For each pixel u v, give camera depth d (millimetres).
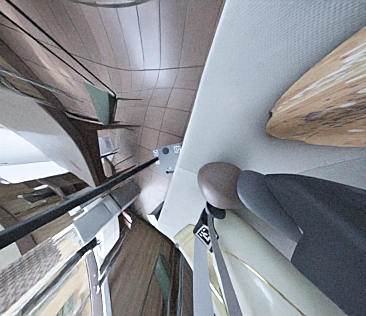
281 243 101
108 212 807
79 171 610
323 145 68
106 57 988
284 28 63
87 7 909
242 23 67
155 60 732
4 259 1609
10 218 1937
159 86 804
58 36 1208
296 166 74
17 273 1483
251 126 76
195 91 691
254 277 64
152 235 1735
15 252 1637
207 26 552
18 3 1278
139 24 730
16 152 765
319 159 70
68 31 1109
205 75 80
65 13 1043
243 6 67
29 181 2127
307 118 54
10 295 1405
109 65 1006
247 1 67
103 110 663
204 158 114
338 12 60
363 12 59
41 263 1510
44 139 538
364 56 51
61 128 372
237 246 71
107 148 1292
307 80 57
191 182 130
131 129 1069
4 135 800
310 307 61
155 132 985
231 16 69
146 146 1088
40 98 1822
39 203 2009
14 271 1508
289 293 62
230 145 95
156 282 1421
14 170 768
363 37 53
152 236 1720
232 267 69
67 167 702
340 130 55
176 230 205
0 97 417
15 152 763
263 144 76
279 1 63
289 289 63
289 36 63
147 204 1514
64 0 999
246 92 70
